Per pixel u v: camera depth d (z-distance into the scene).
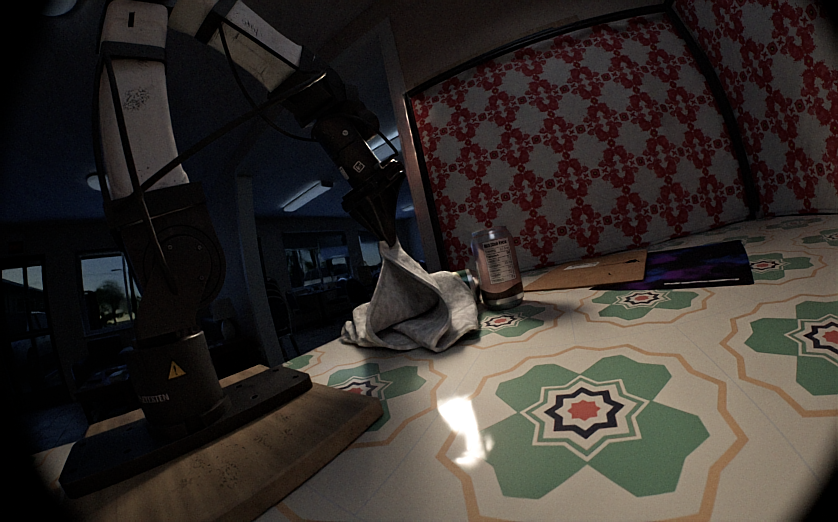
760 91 0.211
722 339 0.094
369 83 1.767
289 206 4.078
